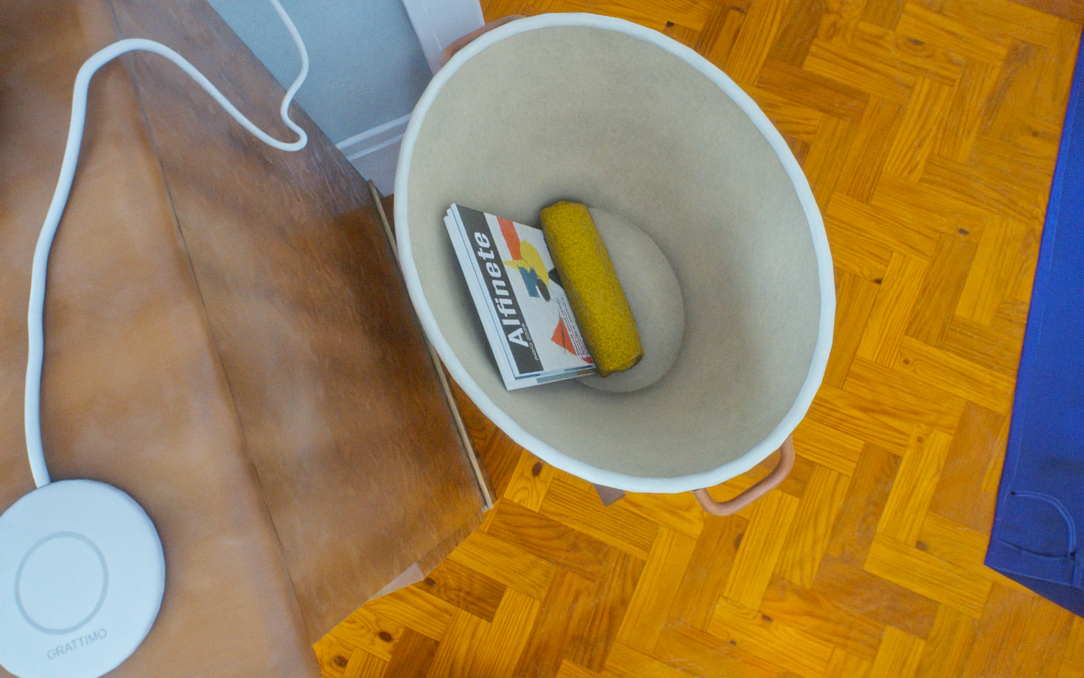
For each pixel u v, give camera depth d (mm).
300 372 504
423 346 1034
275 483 397
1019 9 1188
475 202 895
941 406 1099
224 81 593
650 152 893
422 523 659
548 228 991
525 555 1106
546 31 749
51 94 388
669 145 857
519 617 1093
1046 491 1064
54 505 342
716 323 922
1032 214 1135
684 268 997
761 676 1057
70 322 367
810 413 1110
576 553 1102
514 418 697
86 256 372
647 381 1009
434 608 1103
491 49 750
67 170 373
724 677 1060
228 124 560
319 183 790
